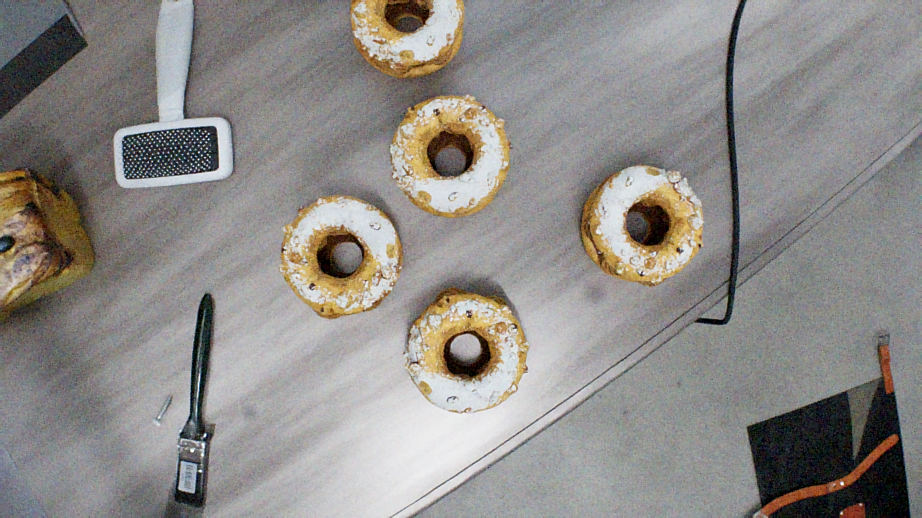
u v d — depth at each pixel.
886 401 1.456
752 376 1.465
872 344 1.468
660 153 0.607
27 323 0.599
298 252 0.540
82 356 0.598
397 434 0.596
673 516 1.451
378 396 0.597
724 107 0.609
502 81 0.609
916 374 1.465
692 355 1.466
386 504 0.593
